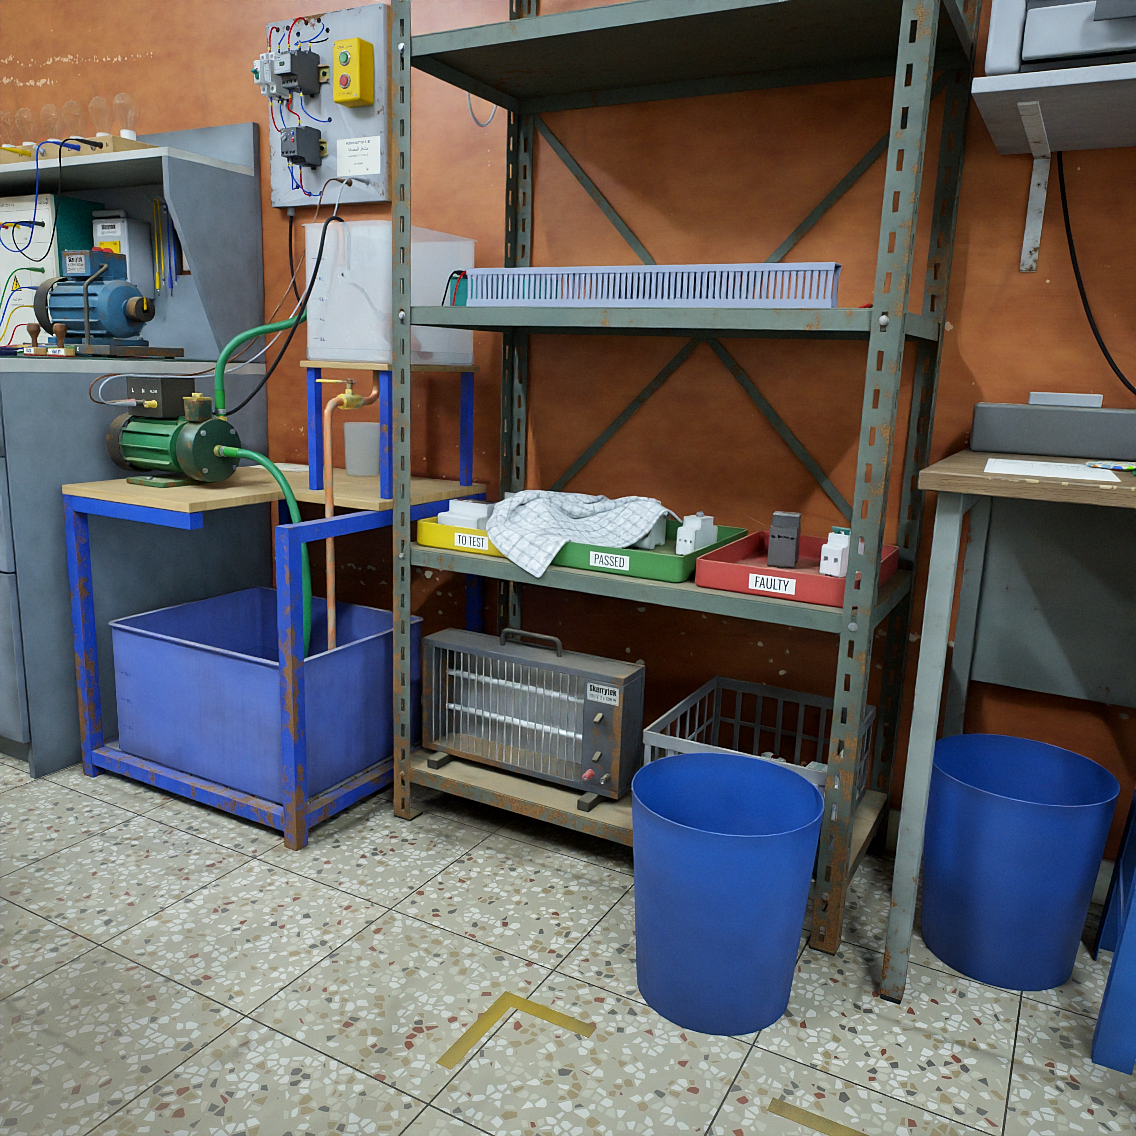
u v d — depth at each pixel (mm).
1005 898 1351
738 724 1852
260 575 2408
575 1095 1156
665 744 1550
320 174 2119
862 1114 1142
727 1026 1262
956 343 1588
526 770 1734
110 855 1663
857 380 1674
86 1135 1072
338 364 1800
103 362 1955
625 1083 1178
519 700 1803
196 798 1809
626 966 1407
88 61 2458
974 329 1572
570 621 2041
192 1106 1118
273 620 2211
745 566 1442
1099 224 1464
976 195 1538
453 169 1994
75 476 1933
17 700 1895
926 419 1621
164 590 2159
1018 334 1542
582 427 1949
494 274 1546
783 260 1701
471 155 1968
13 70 2603
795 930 1269
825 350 1692
